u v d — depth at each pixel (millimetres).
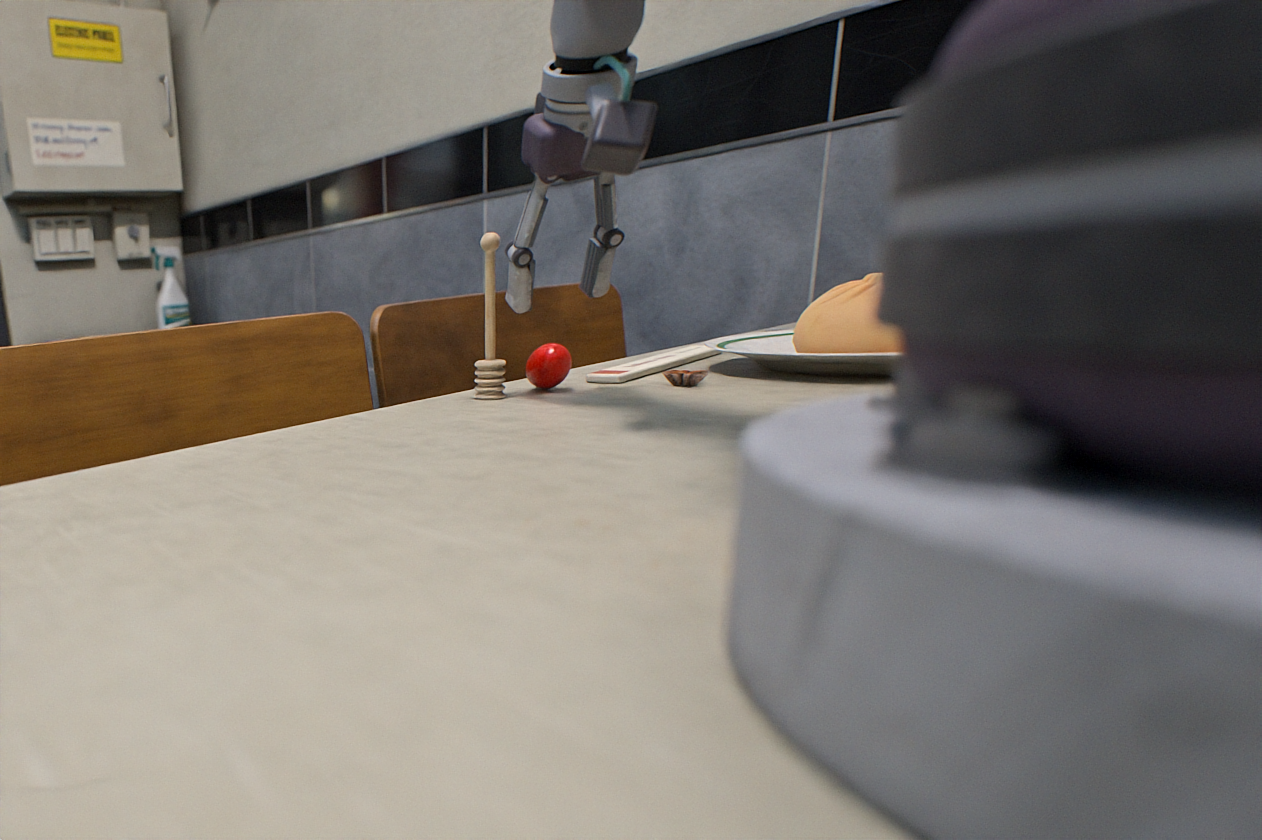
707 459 303
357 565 223
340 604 197
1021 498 100
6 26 1768
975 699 92
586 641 166
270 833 116
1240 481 88
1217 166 79
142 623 197
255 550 245
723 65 945
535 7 1150
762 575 130
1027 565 85
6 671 177
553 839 109
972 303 104
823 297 495
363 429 434
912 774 101
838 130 860
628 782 120
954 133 107
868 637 105
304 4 1586
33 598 221
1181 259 82
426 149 1375
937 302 111
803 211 904
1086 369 94
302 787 126
